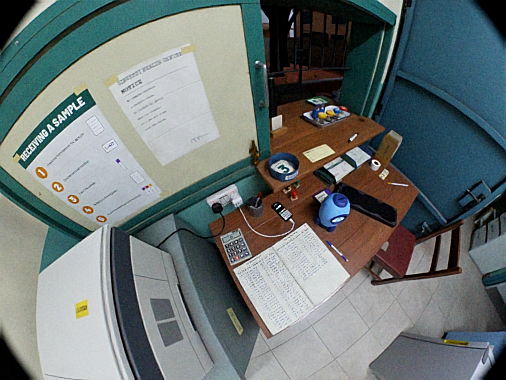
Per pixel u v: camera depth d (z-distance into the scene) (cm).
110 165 29.4
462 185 44.2
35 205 17.1
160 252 36.1
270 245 66.7
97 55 12.7
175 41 19.6
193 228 75.2
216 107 36.1
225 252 66.7
